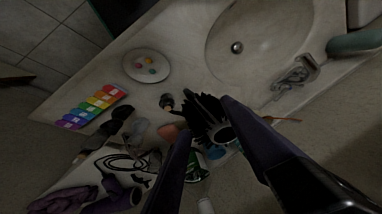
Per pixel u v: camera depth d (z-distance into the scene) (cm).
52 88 85.5
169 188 7.2
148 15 23.1
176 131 36.5
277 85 40.8
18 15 65.4
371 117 27.8
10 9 63.7
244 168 36.6
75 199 39.3
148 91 30.4
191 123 12.8
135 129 28.7
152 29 24.4
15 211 37.6
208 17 26.4
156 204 6.1
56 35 73.4
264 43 47.1
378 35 31.0
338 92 36.4
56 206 36.8
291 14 37.8
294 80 38.7
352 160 24.7
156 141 39.2
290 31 41.2
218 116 10.8
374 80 33.0
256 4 36.1
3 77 62.3
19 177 44.0
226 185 36.1
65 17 70.9
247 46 47.1
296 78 38.4
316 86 40.3
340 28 39.3
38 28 69.9
